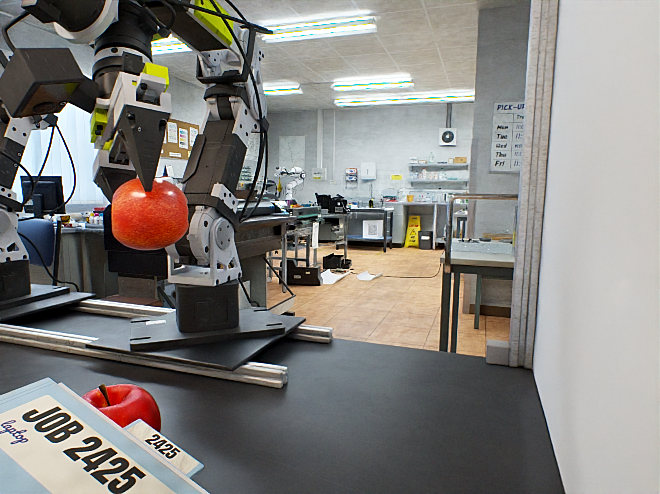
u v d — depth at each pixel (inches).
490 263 55.66
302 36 184.50
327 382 21.72
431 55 219.07
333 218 254.61
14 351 25.17
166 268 91.80
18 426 12.04
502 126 142.52
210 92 26.62
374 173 352.42
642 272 8.30
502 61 140.79
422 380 22.13
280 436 16.85
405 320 143.27
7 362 23.57
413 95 308.29
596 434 10.77
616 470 9.14
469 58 222.89
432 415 18.64
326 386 21.27
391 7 163.46
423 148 343.48
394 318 145.37
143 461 12.35
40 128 33.10
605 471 9.88
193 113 288.81
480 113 144.50
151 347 22.87
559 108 19.49
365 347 26.75
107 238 95.70
